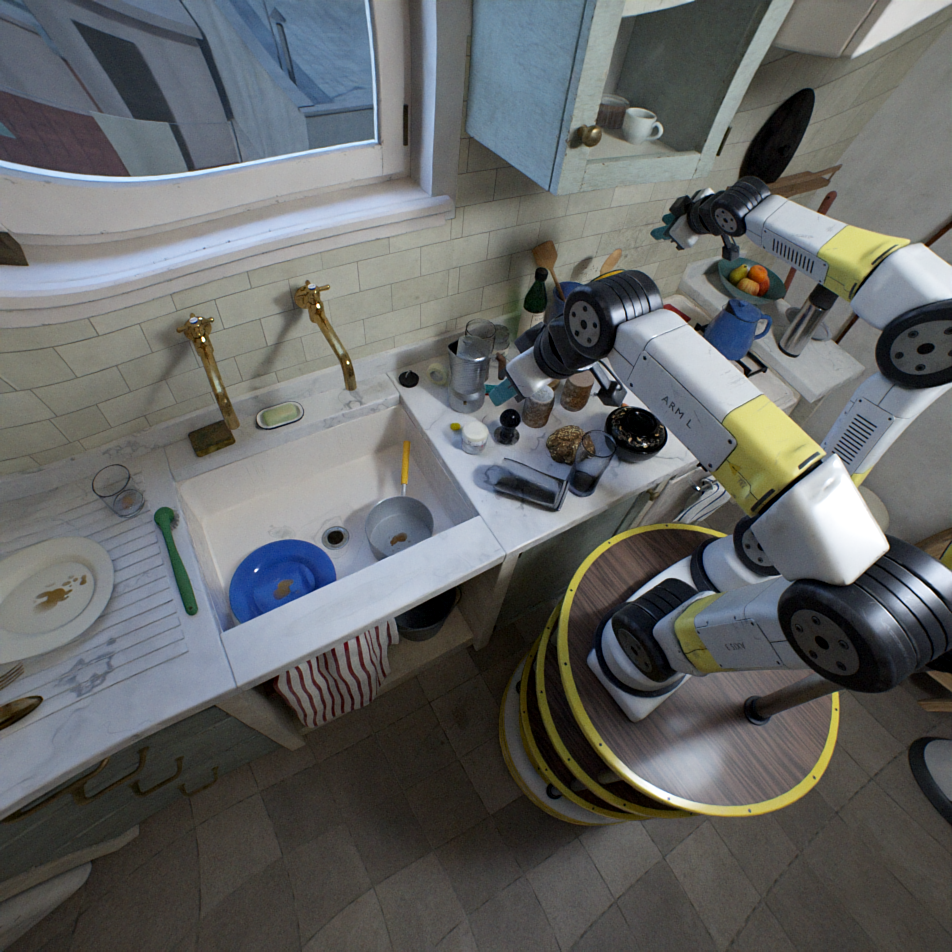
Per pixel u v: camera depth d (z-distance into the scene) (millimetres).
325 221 950
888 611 349
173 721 836
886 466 1898
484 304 1356
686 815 982
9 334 816
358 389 1290
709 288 1720
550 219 1248
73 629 856
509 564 1259
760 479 394
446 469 1199
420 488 1375
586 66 656
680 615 652
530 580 1522
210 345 949
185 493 1151
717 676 933
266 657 898
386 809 1502
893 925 1501
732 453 412
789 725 886
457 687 1737
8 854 1000
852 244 646
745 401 416
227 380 1118
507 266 1296
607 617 918
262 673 882
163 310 915
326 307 1113
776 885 1481
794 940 1436
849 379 1559
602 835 1506
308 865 1390
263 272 974
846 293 662
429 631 1612
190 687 851
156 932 1322
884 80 1520
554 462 1214
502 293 1360
